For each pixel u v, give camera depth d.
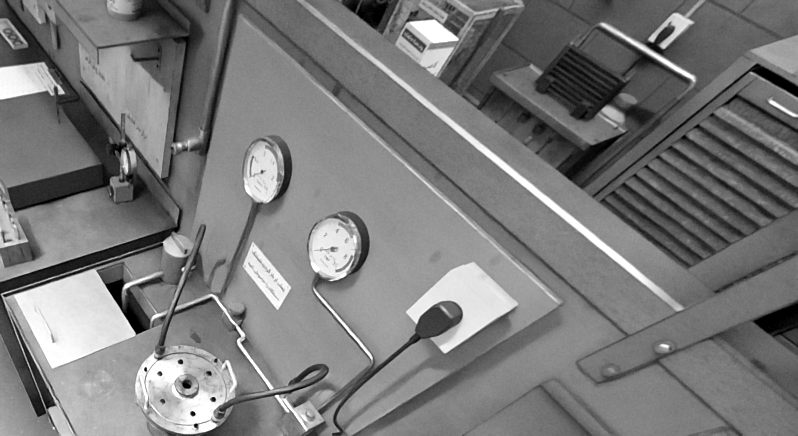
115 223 1.159
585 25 1.892
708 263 0.419
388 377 0.714
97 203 1.185
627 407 0.475
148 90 0.988
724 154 1.272
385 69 0.546
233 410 0.968
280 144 0.691
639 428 0.473
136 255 1.143
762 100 1.178
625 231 0.448
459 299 0.509
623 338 0.446
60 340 0.992
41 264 1.064
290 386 0.649
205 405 0.804
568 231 0.453
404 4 1.965
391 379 0.710
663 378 0.438
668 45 1.702
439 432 0.713
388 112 0.563
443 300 0.527
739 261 0.402
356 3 2.197
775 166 1.206
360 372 0.751
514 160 0.484
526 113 1.771
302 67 0.620
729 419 0.407
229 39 0.753
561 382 0.522
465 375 0.629
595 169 1.981
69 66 1.389
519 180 0.472
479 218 0.525
